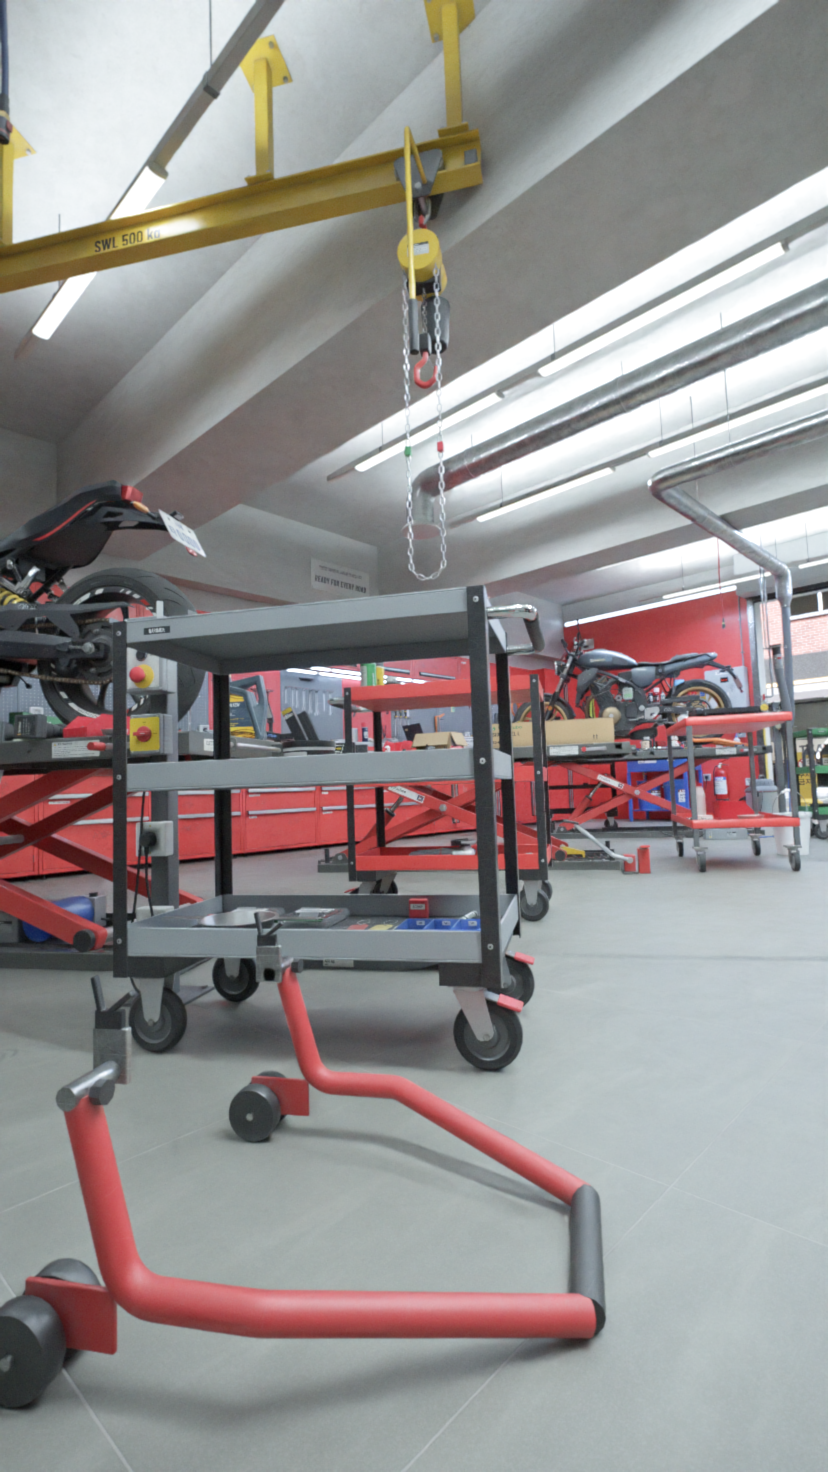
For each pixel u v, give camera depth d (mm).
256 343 3181
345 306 2738
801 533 7350
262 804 5675
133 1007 1354
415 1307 579
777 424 4591
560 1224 776
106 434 4361
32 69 2425
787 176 2124
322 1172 900
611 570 8394
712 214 2257
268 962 982
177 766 1334
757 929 2244
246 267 3263
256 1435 534
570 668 6568
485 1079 1168
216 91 2108
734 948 2004
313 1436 531
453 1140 970
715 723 3699
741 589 7883
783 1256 711
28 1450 528
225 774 1310
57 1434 540
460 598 1231
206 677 5892
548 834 2883
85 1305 591
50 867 4465
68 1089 592
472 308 2658
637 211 2234
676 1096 1080
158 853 1681
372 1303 573
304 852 5804
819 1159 888
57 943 2278
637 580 8851
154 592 2280
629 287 3600
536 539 5898
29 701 4864
